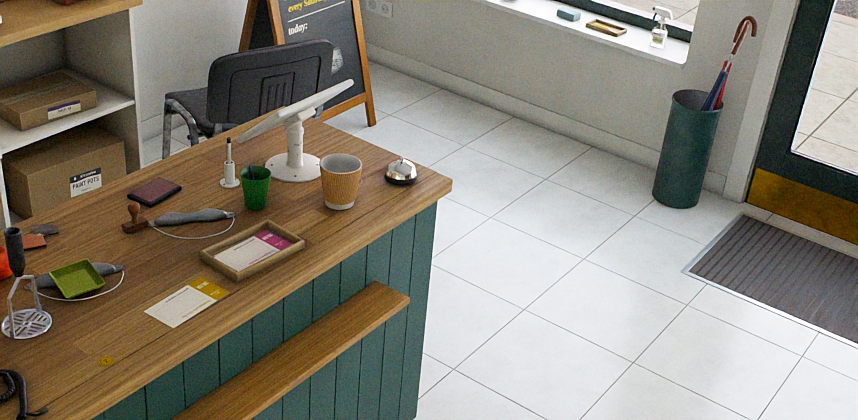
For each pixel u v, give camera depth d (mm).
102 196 2477
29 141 3571
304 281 2300
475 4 5021
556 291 3877
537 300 3818
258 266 2260
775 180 4434
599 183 4616
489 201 4402
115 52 3852
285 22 4354
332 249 2366
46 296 2128
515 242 4143
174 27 4507
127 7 3639
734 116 4436
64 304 2114
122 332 2054
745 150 4445
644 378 3486
